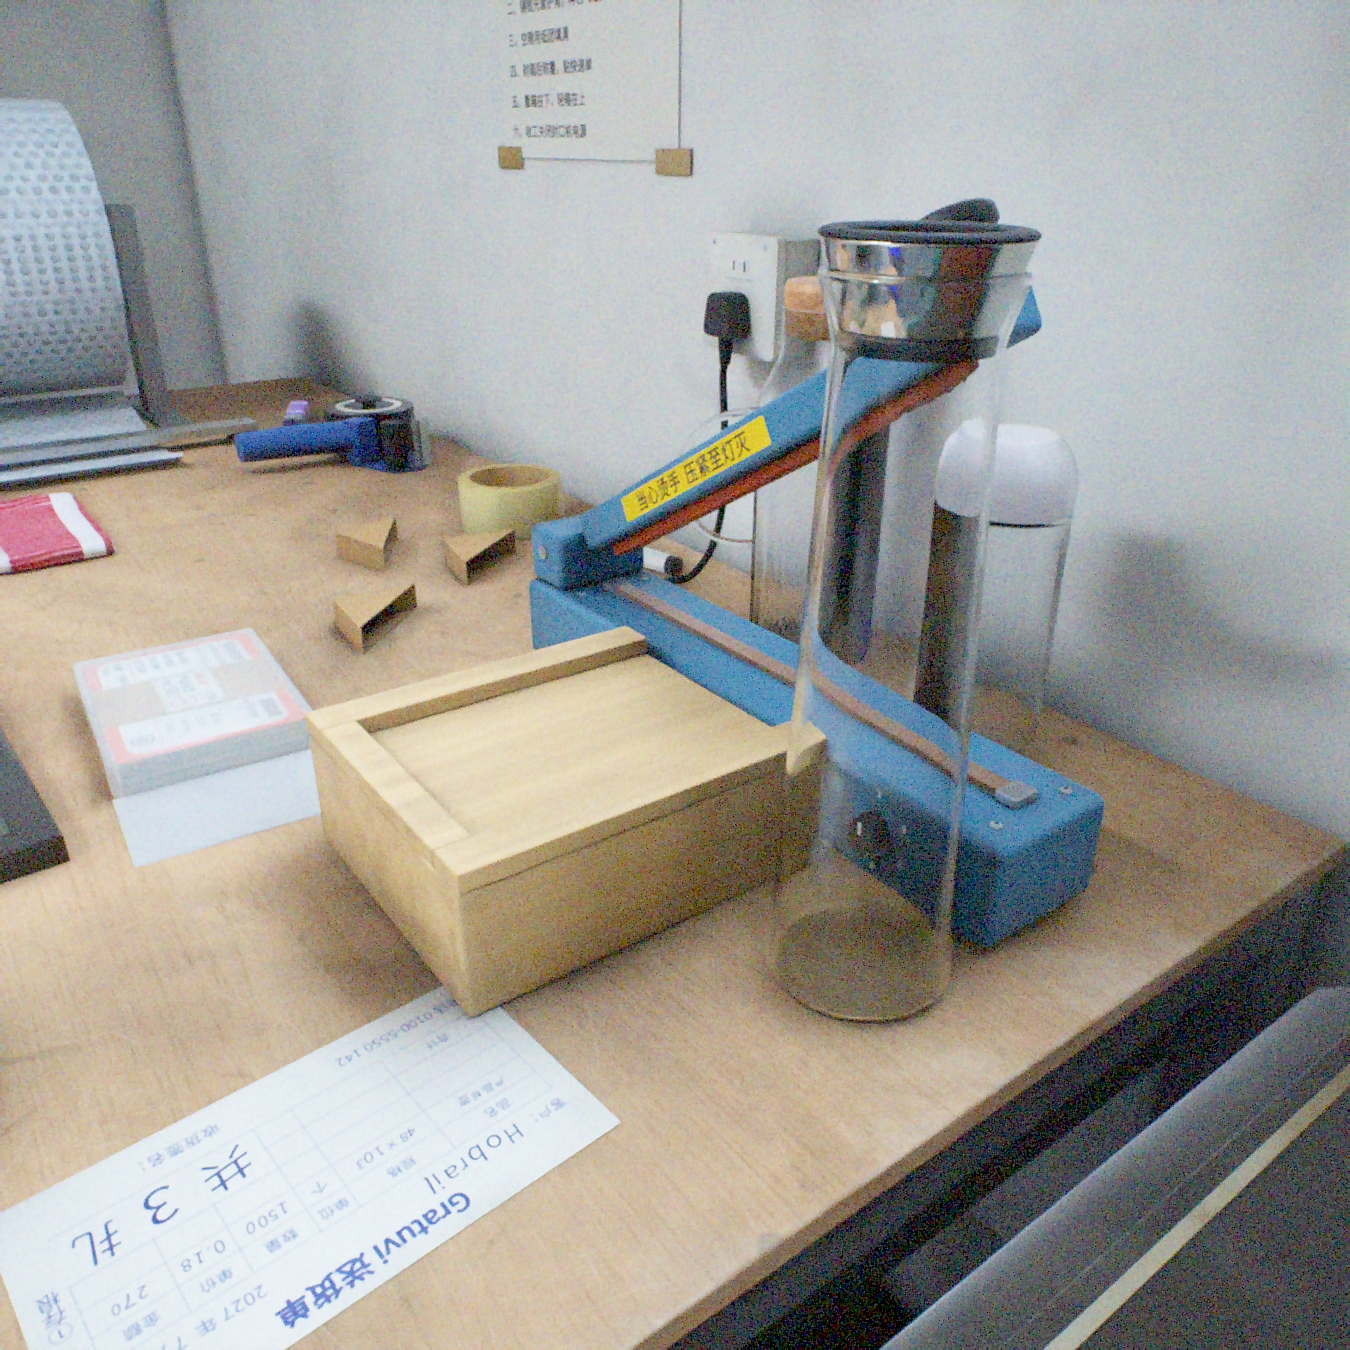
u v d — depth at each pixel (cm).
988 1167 56.9
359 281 151.7
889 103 73.3
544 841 45.3
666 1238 37.3
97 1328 34.2
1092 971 49.5
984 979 49.0
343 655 79.4
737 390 93.3
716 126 87.1
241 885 54.7
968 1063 44.5
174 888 54.5
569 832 45.9
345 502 113.0
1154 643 67.7
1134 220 61.9
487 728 56.1
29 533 99.6
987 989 48.4
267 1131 41.1
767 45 80.6
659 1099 42.7
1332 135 53.0
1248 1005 61.5
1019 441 57.6
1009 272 34.5
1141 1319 36.9
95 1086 43.0
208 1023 46.2
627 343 104.4
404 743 54.6
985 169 68.7
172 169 198.2
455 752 53.9
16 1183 39.0
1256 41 54.6
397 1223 37.6
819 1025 46.3
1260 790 64.6
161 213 199.7
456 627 84.1
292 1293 35.3
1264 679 62.7
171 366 209.6
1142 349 63.5
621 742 55.0
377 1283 35.7
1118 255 63.2
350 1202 38.4
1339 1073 46.8
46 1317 34.5
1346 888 62.0
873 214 76.7
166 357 208.5
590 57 97.4
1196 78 57.3
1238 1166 42.5
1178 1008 53.9
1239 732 64.7
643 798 48.4
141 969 49.1
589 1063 44.3
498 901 44.9
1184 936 51.8
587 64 98.0
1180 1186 41.7
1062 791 51.4
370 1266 36.2
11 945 50.5
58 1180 39.1
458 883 43.3
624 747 54.5
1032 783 52.2
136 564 96.0
